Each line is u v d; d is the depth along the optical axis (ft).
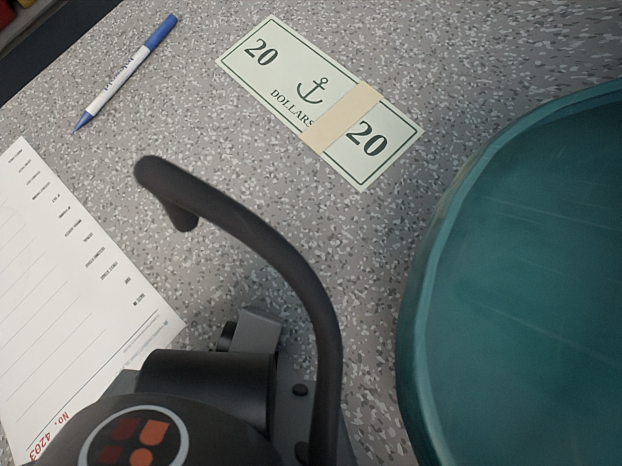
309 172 0.887
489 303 0.398
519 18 0.908
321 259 0.808
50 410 0.811
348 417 0.686
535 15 0.903
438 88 0.888
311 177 0.881
